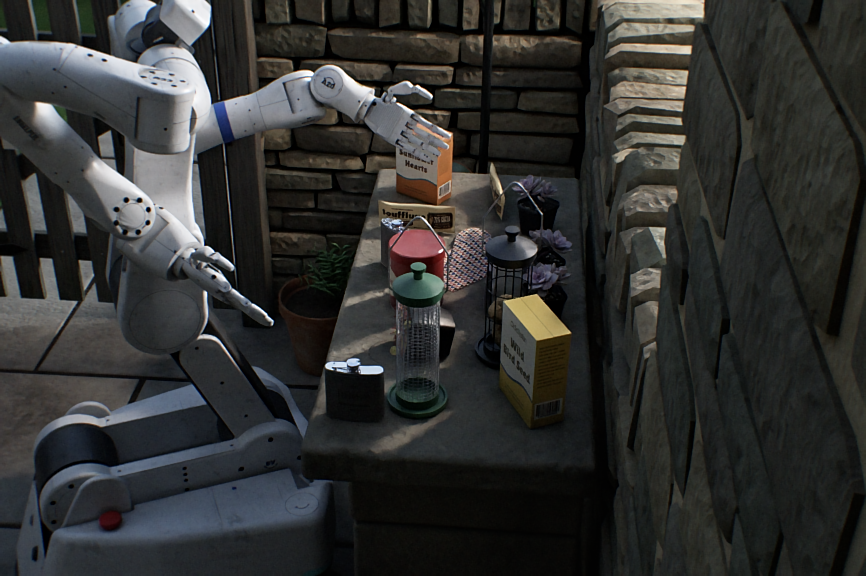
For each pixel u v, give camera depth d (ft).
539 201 7.650
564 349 5.810
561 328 5.804
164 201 6.609
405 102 10.220
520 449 5.870
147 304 6.763
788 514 2.294
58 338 11.180
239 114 7.682
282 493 7.506
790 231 2.387
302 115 7.699
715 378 3.216
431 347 5.913
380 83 10.255
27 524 7.982
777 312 2.477
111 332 11.266
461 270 7.342
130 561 7.206
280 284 11.354
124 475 7.323
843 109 2.192
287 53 10.107
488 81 9.137
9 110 5.682
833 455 2.026
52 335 11.213
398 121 7.720
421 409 6.086
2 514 9.124
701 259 3.436
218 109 7.687
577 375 6.417
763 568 2.556
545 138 10.329
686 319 3.797
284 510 7.372
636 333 5.257
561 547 6.338
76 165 5.955
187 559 7.239
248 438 7.564
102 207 6.062
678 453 3.745
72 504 7.192
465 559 6.445
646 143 6.858
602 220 7.373
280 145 10.532
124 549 7.179
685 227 3.934
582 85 10.073
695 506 3.363
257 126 7.746
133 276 6.640
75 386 10.519
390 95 7.721
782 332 2.424
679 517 3.787
